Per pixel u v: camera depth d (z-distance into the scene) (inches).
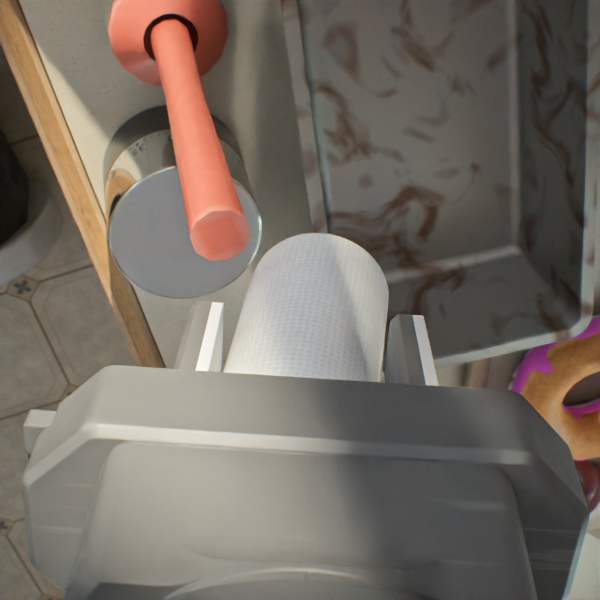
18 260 53.99
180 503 7.81
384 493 8.05
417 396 9.02
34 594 78.81
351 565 7.23
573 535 8.78
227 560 7.07
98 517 7.67
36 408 68.96
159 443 8.40
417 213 22.81
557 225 21.64
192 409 8.67
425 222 22.98
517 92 21.49
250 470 8.19
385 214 22.67
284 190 21.91
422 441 8.48
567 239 21.38
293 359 10.86
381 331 12.39
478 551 7.55
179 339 23.54
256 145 21.20
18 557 76.31
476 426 8.70
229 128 20.88
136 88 20.03
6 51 19.14
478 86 21.34
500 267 23.52
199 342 10.61
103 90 19.92
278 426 8.54
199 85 15.98
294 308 11.62
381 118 21.35
